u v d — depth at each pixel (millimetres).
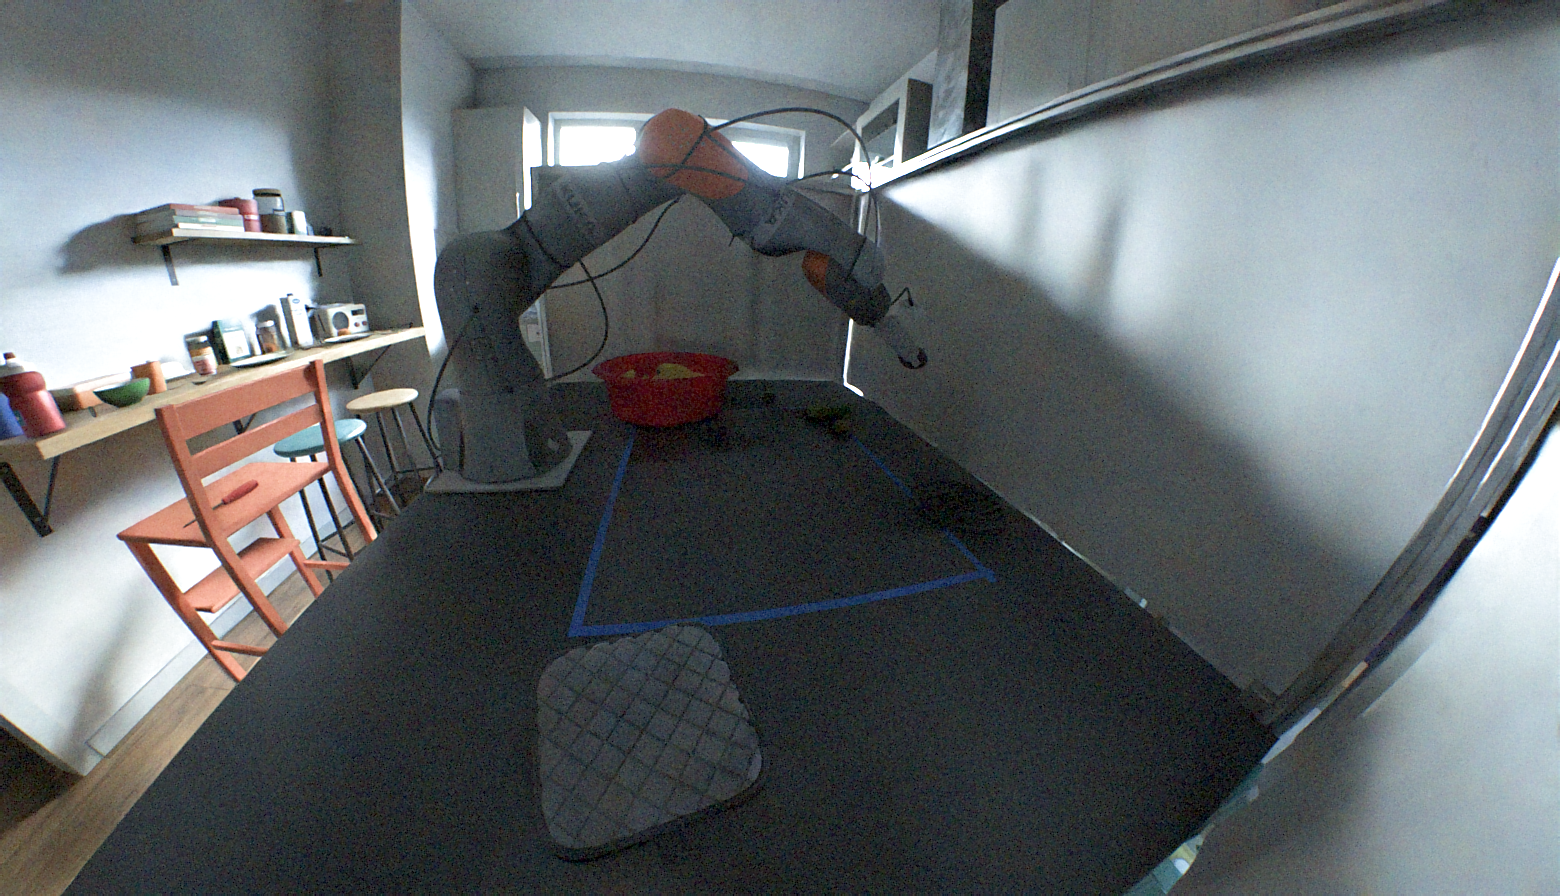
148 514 595
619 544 533
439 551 463
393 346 1658
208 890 94
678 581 476
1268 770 203
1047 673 356
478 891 160
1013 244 660
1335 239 215
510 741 262
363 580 385
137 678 486
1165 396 422
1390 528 185
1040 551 565
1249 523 319
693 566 505
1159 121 361
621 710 292
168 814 113
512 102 1885
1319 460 248
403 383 1747
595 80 1961
